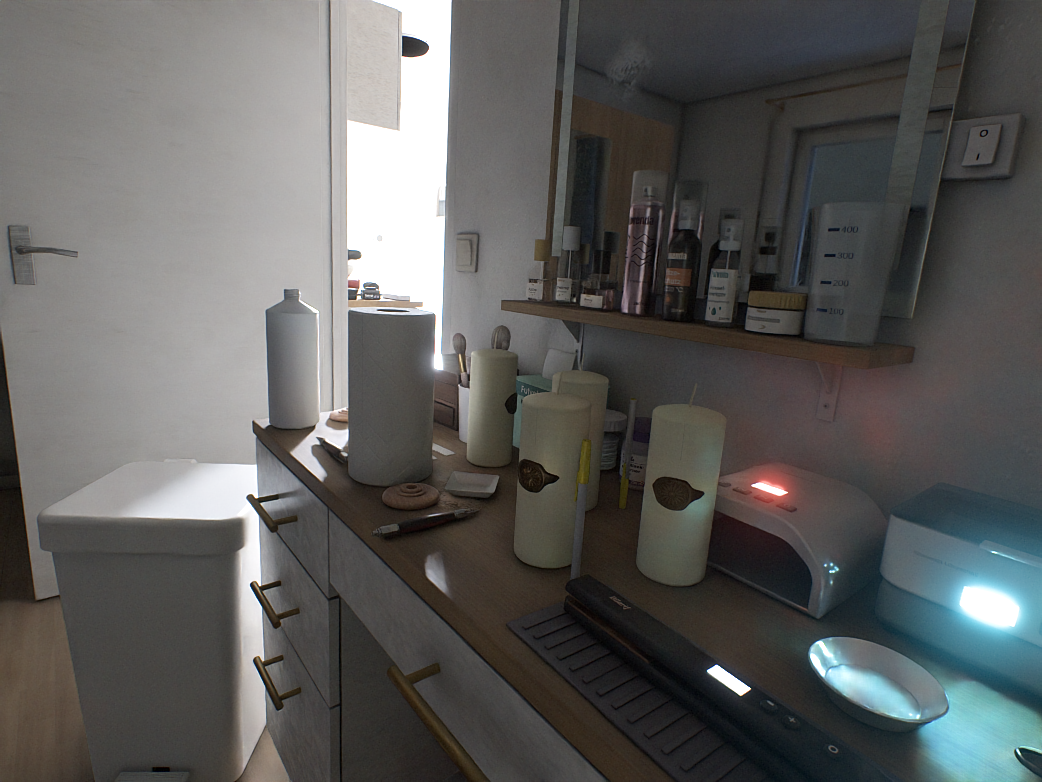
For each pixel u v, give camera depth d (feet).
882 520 2.015
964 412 1.960
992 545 1.439
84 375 5.458
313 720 2.945
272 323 3.122
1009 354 1.854
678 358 2.855
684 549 1.828
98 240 5.321
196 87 5.550
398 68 7.480
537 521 1.891
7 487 8.038
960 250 1.932
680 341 2.837
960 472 1.983
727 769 1.165
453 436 3.320
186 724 3.676
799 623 1.707
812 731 1.135
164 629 3.505
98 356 5.496
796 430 2.420
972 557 1.488
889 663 1.484
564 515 1.887
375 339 2.385
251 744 4.029
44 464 5.405
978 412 1.930
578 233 2.985
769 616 1.733
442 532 2.139
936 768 1.219
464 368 3.226
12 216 4.928
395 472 2.515
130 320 5.596
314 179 6.386
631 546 2.122
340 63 6.450
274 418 3.236
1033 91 1.757
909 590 1.611
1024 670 1.434
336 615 2.649
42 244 5.084
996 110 1.829
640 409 3.072
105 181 5.267
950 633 1.552
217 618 3.510
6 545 6.583
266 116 5.970
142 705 3.623
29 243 5.018
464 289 4.303
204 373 6.092
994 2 1.811
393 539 2.062
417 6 10.274
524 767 1.488
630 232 2.613
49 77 4.897
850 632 1.679
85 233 5.253
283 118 6.072
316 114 6.265
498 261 3.945
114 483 3.773
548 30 3.377
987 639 1.489
